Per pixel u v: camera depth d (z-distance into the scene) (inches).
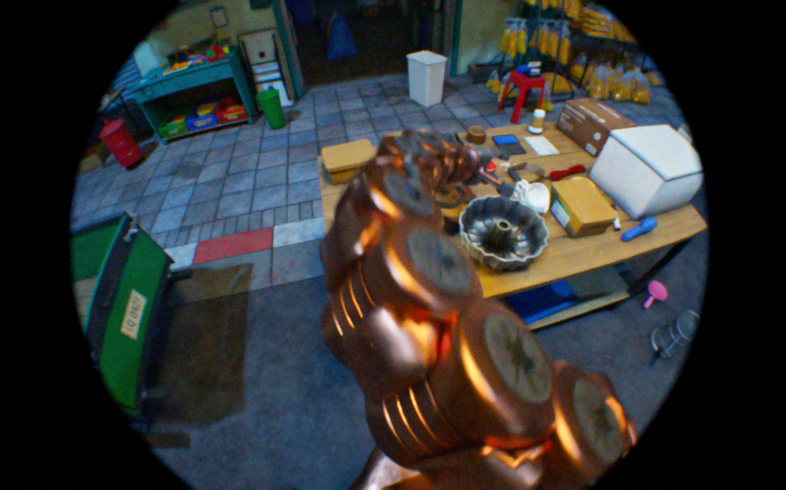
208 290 68.08
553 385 5.69
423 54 119.10
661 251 68.29
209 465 43.65
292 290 67.18
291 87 135.05
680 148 33.62
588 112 45.07
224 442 46.52
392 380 5.47
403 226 6.94
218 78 103.55
